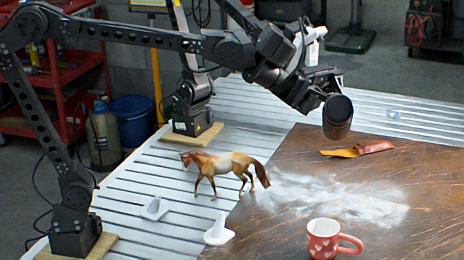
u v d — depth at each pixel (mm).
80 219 1327
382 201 1618
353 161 1797
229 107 2106
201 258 1401
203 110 1884
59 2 3440
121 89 3755
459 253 1432
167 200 1605
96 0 3396
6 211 3023
